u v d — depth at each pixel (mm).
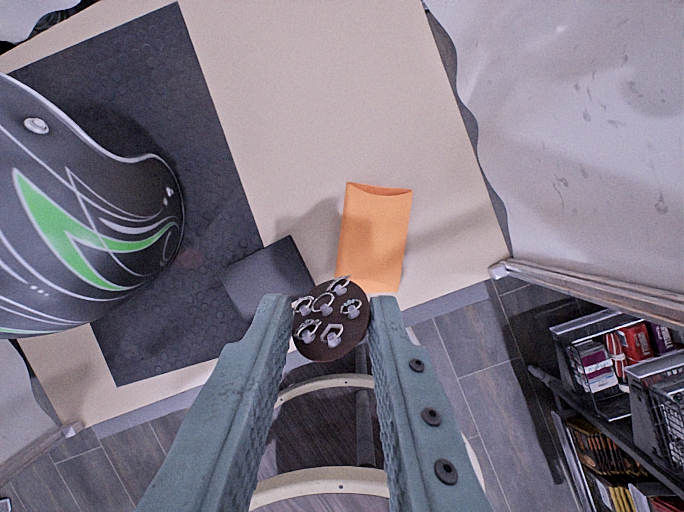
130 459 1394
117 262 292
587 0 199
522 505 1301
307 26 395
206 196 430
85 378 484
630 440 808
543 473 1276
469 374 1240
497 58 297
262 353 84
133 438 1378
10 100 230
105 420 495
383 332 94
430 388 73
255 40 402
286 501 343
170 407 484
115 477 1411
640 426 743
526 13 241
